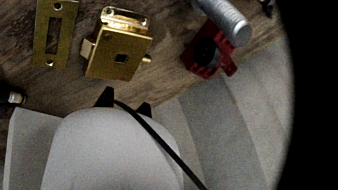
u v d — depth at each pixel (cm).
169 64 18.9
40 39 16.9
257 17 13.3
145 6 14.6
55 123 24.1
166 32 16.2
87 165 7.8
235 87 18.9
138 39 15.2
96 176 7.4
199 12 12.3
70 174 7.8
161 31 16.2
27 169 19.4
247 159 14.8
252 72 17.7
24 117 22.9
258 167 13.1
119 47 15.9
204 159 20.4
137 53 16.2
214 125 20.4
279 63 15.8
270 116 14.1
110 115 9.4
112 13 15.1
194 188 19.6
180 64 18.9
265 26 13.8
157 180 7.4
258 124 15.0
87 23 15.9
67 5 14.6
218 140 19.3
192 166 21.3
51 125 23.7
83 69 19.3
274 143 12.6
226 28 9.2
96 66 17.3
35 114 23.7
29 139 21.5
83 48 16.9
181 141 23.9
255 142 14.5
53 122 24.0
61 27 16.1
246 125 16.1
